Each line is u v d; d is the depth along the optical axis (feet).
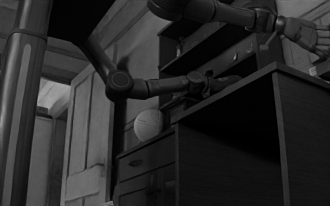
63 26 4.857
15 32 3.857
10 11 12.740
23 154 3.478
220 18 3.606
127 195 6.515
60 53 13.260
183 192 4.028
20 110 3.597
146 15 11.104
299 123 3.127
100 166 9.851
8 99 3.578
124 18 12.482
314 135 3.190
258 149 4.824
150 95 5.295
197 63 8.003
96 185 9.803
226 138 4.594
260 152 4.826
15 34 3.854
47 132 16.425
